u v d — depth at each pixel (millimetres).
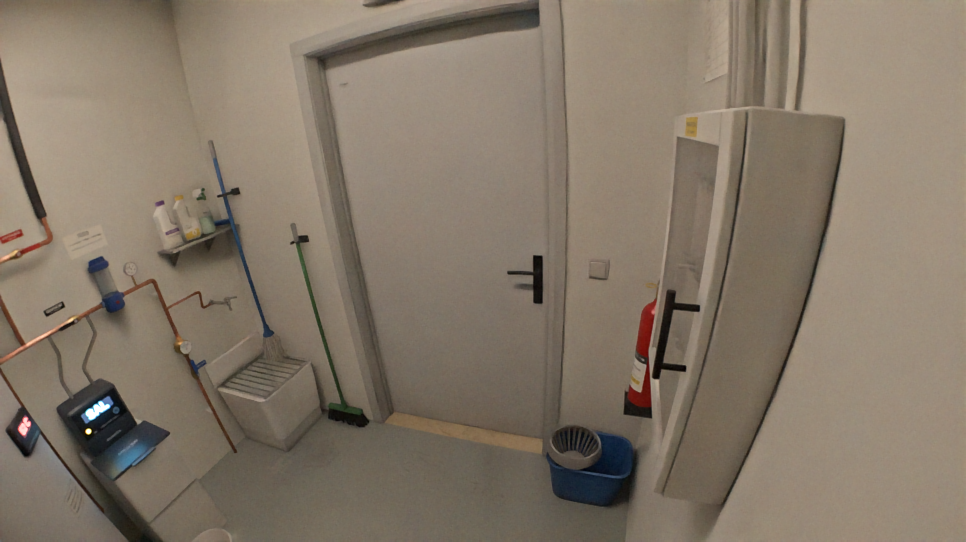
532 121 1384
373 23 1268
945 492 139
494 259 1751
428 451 2224
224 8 1415
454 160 1579
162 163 1703
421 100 1488
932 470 154
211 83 1659
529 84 1313
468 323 1984
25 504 896
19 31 909
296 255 2038
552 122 1258
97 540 1161
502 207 1612
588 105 1193
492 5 1110
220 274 2170
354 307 2066
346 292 2021
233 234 2143
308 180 1765
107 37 1256
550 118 1254
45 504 970
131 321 1694
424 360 2224
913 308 188
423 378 2300
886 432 206
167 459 1528
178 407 1995
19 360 1211
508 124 1422
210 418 2207
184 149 1800
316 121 1587
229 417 2343
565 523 1712
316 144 1637
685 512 747
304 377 2325
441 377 2242
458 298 1930
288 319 2329
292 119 1622
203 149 1899
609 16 1012
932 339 168
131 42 1368
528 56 1258
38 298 1264
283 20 1374
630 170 1253
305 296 2171
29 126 1082
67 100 1194
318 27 1350
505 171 1527
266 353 2377
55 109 1159
